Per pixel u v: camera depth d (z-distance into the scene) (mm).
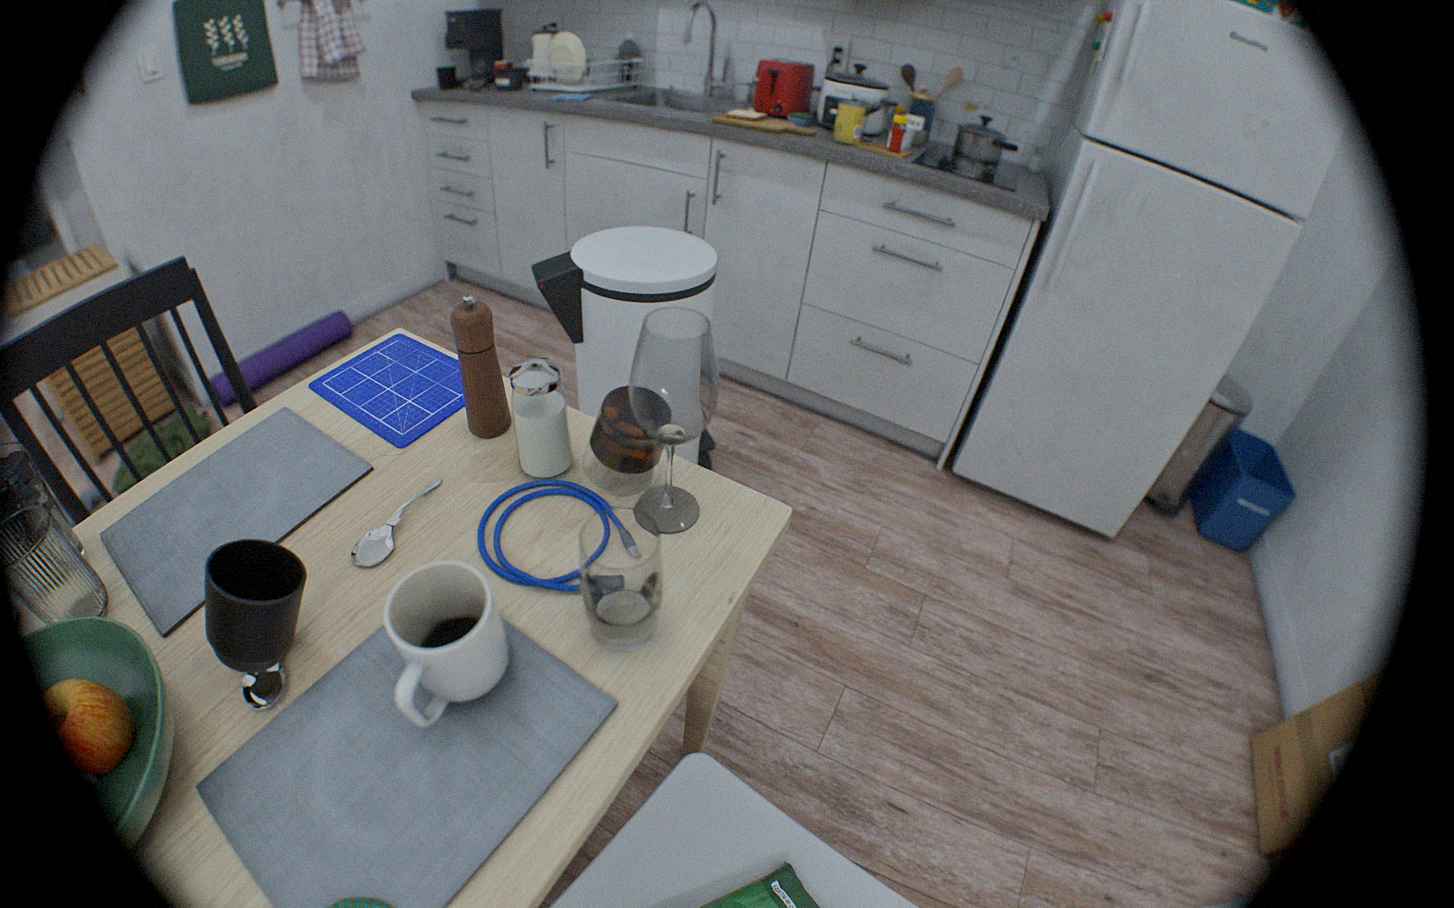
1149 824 936
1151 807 965
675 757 1067
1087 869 877
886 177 1436
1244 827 893
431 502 586
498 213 2220
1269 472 1590
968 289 1483
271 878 281
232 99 1444
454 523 568
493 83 2190
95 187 1453
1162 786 1001
